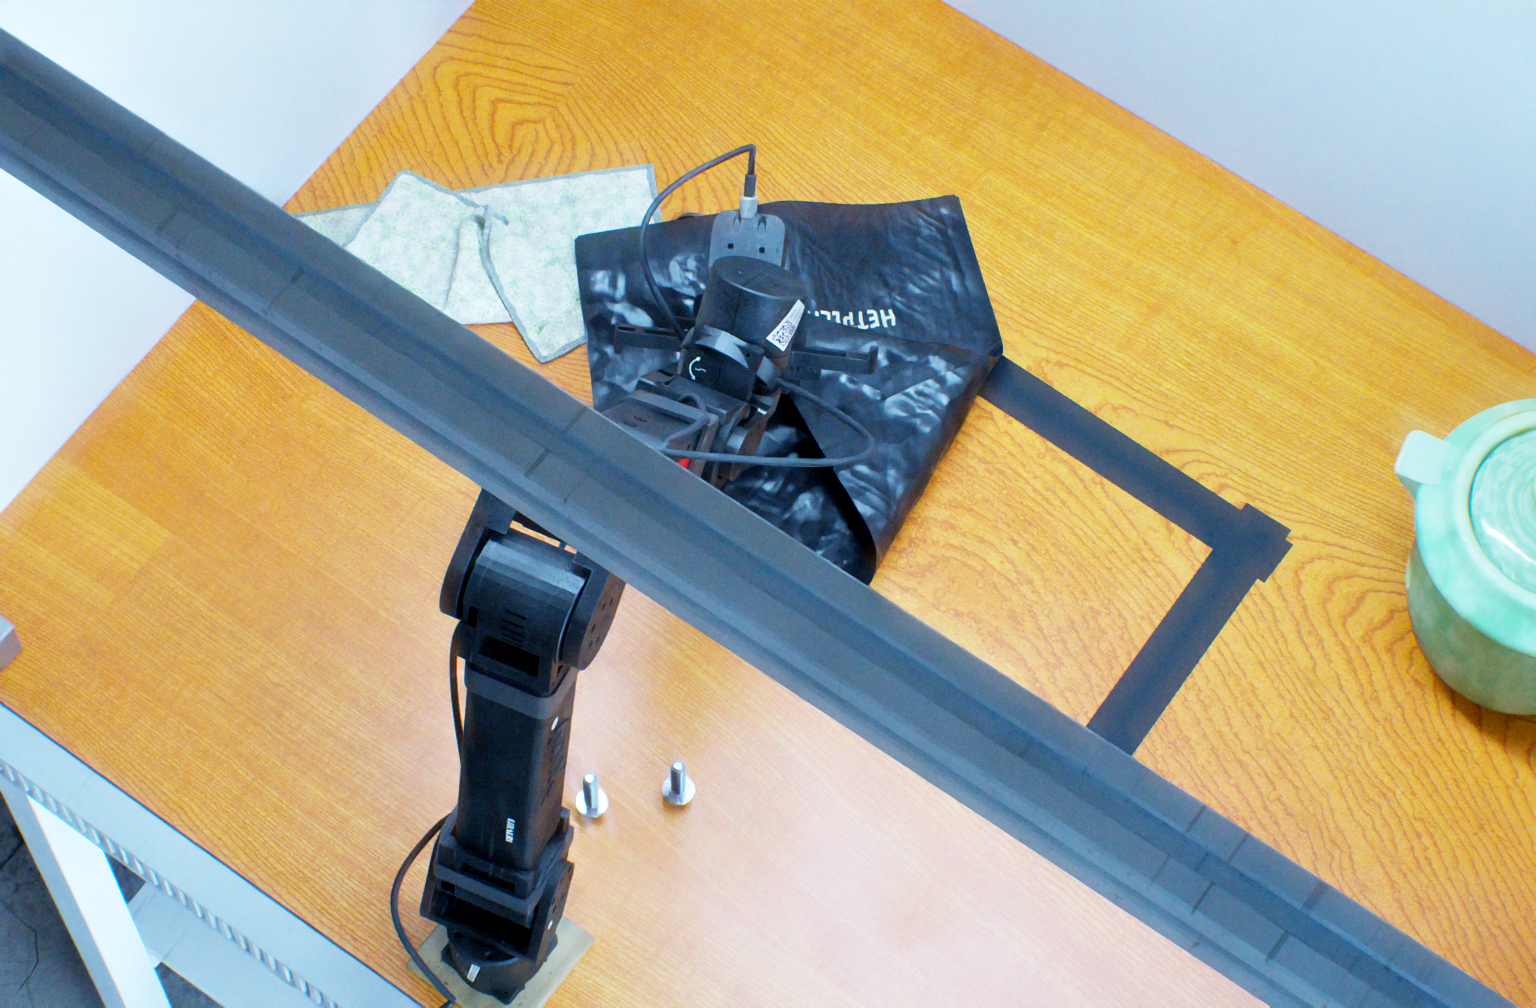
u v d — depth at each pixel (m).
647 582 1.368
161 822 2.229
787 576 1.342
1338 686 2.280
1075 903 2.208
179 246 1.407
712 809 2.235
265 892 2.209
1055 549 2.324
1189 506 2.340
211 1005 3.105
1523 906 2.210
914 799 2.240
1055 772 1.314
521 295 2.394
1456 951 2.195
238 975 2.876
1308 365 2.391
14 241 2.138
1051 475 2.350
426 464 2.348
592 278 2.388
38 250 2.171
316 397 2.371
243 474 2.343
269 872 2.211
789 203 2.397
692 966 2.186
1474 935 2.201
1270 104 2.368
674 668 2.281
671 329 2.269
